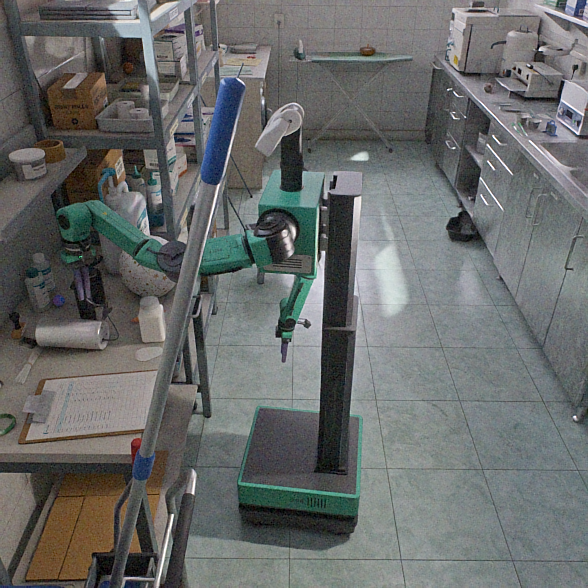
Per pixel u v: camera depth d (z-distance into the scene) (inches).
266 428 87.29
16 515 73.31
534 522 84.97
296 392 107.80
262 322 126.37
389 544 81.75
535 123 128.95
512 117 137.33
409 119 227.24
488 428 100.62
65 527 74.41
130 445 53.01
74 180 84.65
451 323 126.75
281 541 81.99
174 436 88.15
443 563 79.42
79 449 52.55
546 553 80.82
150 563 56.33
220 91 24.59
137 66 113.91
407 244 157.42
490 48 164.63
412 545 81.65
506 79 160.84
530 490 89.74
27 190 65.11
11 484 71.93
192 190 98.70
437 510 86.54
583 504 87.68
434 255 152.37
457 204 178.33
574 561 79.91
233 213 172.85
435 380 110.98
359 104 224.12
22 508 74.91
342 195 58.58
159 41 101.55
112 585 45.03
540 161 112.33
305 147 223.37
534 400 106.61
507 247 130.04
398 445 97.18
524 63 158.63
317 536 82.71
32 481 77.68
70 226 56.66
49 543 72.49
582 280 95.79
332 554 80.38
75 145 77.53
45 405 56.67
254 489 78.65
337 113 218.28
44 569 69.60
